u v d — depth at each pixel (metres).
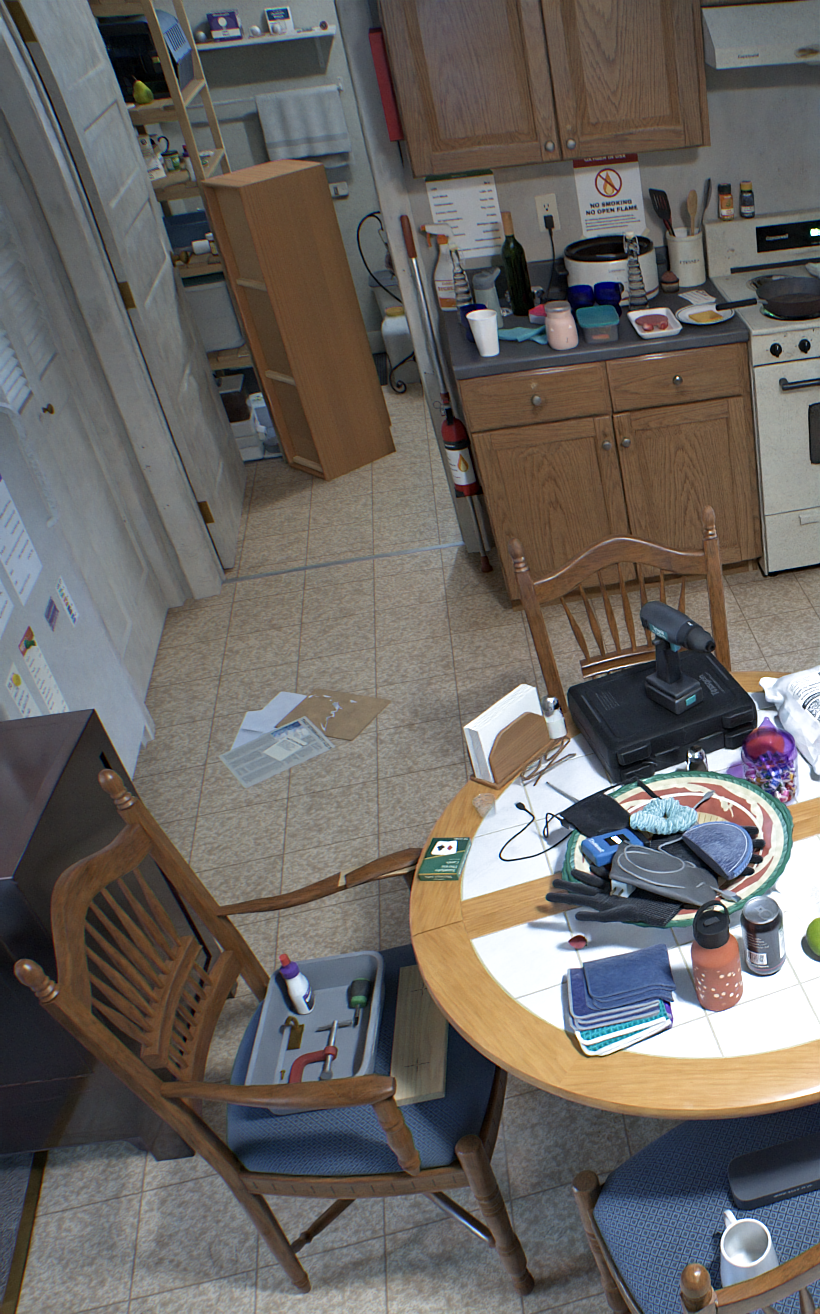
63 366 3.545
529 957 1.829
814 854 1.990
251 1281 2.214
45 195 3.342
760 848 1.920
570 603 4.142
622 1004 1.699
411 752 3.491
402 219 3.673
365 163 5.656
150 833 1.913
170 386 4.004
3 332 3.117
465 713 3.638
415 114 3.273
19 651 2.669
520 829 2.066
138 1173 2.402
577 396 3.606
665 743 2.145
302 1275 2.157
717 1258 1.715
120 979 1.780
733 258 4.023
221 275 4.666
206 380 4.636
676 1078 1.643
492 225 3.803
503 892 1.944
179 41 4.468
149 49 4.590
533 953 1.836
